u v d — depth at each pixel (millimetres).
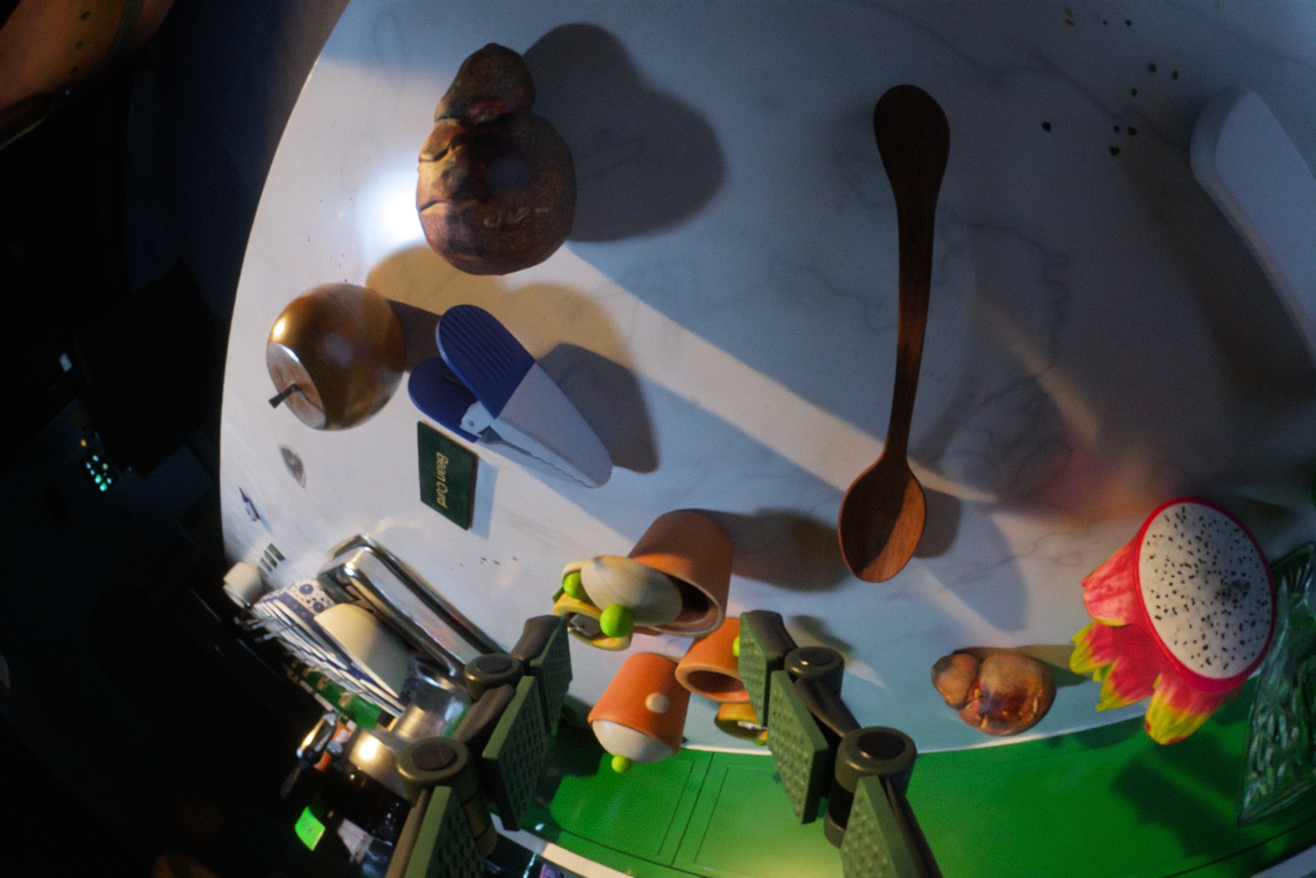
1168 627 110
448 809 61
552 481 271
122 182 1468
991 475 176
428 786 66
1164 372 119
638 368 204
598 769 550
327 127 166
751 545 250
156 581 2521
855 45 102
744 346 181
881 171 125
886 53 101
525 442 206
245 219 1340
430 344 236
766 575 261
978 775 302
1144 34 56
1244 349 94
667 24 113
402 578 460
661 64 123
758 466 216
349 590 472
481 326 195
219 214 1373
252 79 905
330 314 181
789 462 208
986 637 237
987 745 318
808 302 162
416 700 517
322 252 220
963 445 173
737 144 135
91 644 2134
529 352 218
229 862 2098
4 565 1309
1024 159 104
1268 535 121
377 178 180
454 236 134
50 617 1750
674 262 169
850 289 154
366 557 439
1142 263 103
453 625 490
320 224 207
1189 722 91
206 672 3263
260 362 324
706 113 131
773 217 147
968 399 161
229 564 1685
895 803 62
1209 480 129
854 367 171
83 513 2441
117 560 2720
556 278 188
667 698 322
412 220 190
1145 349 119
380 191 184
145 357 1721
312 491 444
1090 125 87
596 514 277
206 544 3048
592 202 163
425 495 330
